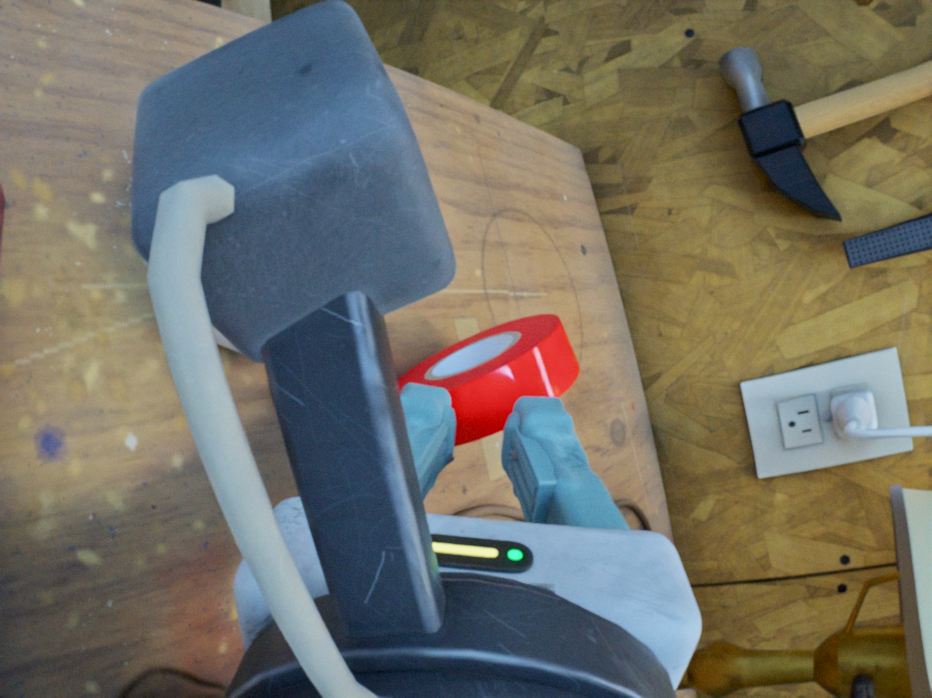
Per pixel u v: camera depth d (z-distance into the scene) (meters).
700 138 0.397
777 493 0.381
